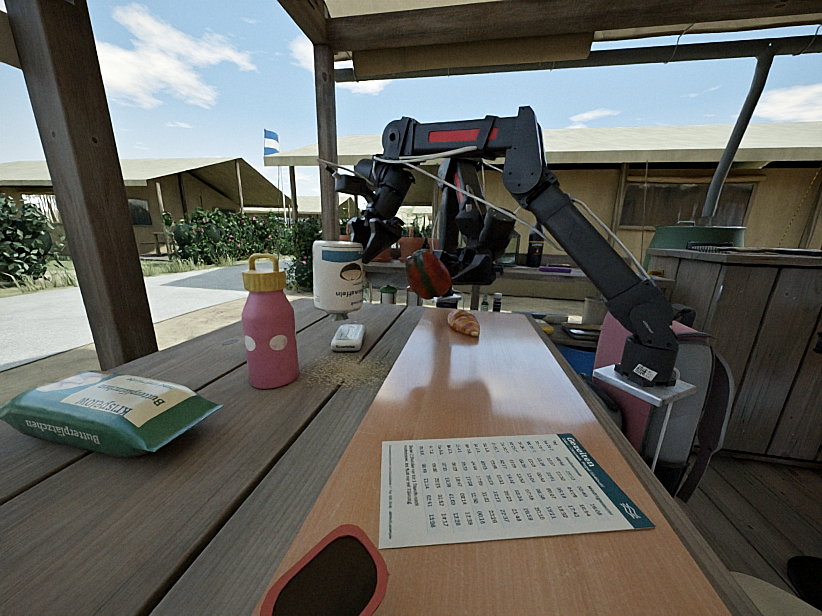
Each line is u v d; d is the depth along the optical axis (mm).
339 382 421
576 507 232
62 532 205
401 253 1615
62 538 202
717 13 1335
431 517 221
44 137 636
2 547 195
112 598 170
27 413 272
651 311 380
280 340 387
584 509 230
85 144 650
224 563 189
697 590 180
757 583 353
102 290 711
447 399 380
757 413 1199
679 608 171
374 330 643
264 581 180
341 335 543
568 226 422
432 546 201
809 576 846
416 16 1523
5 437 294
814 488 1164
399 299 4236
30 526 209
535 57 1584
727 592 182
